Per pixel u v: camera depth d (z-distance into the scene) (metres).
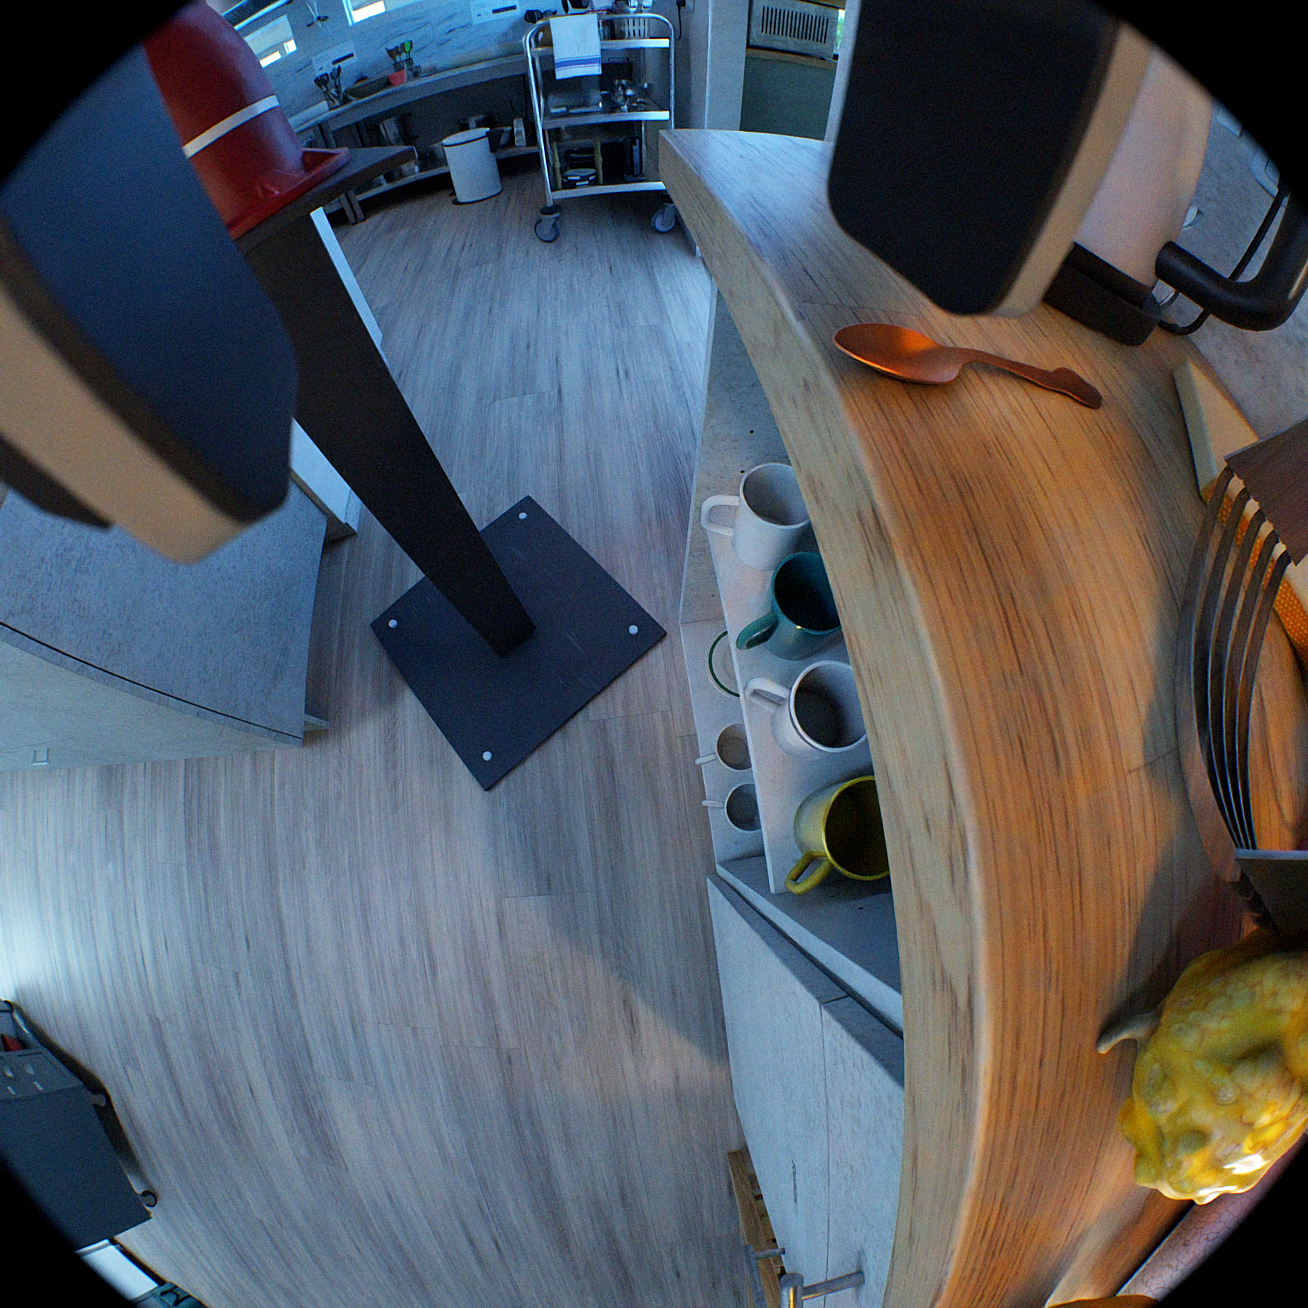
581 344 1.319
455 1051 0.794
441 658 1.022
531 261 1.508
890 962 0.203
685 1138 0.732
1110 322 0.109
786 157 0.155
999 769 0.072
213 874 0.889
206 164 0.099
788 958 0.301
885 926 0.264
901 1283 0.050
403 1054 0.786
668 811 0.938
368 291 1.536
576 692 0.995
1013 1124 0.051
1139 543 0.086
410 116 1.547
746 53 0.687
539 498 1.147
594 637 1.027
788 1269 0.238
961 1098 0.060
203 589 0.620
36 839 0.867
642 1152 0.722
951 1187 0.052
